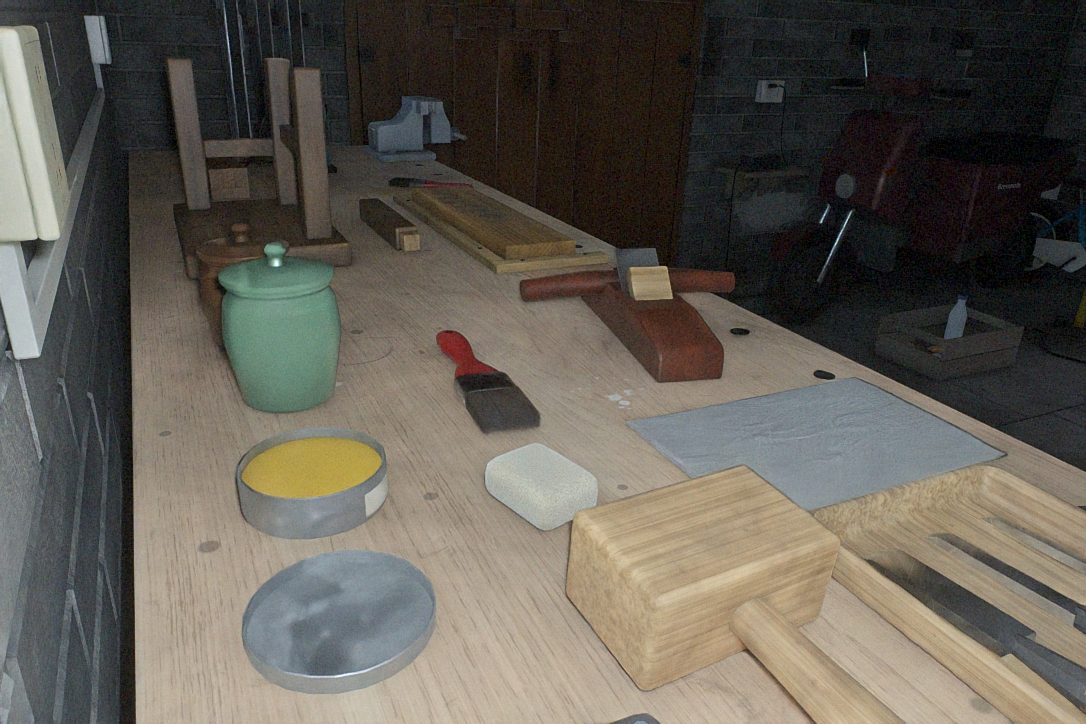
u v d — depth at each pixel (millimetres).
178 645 383
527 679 370
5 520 328
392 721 345
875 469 559
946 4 3600
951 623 407
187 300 845
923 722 355
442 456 558
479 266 1003
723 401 658
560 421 615
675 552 369
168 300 843
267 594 414
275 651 378
